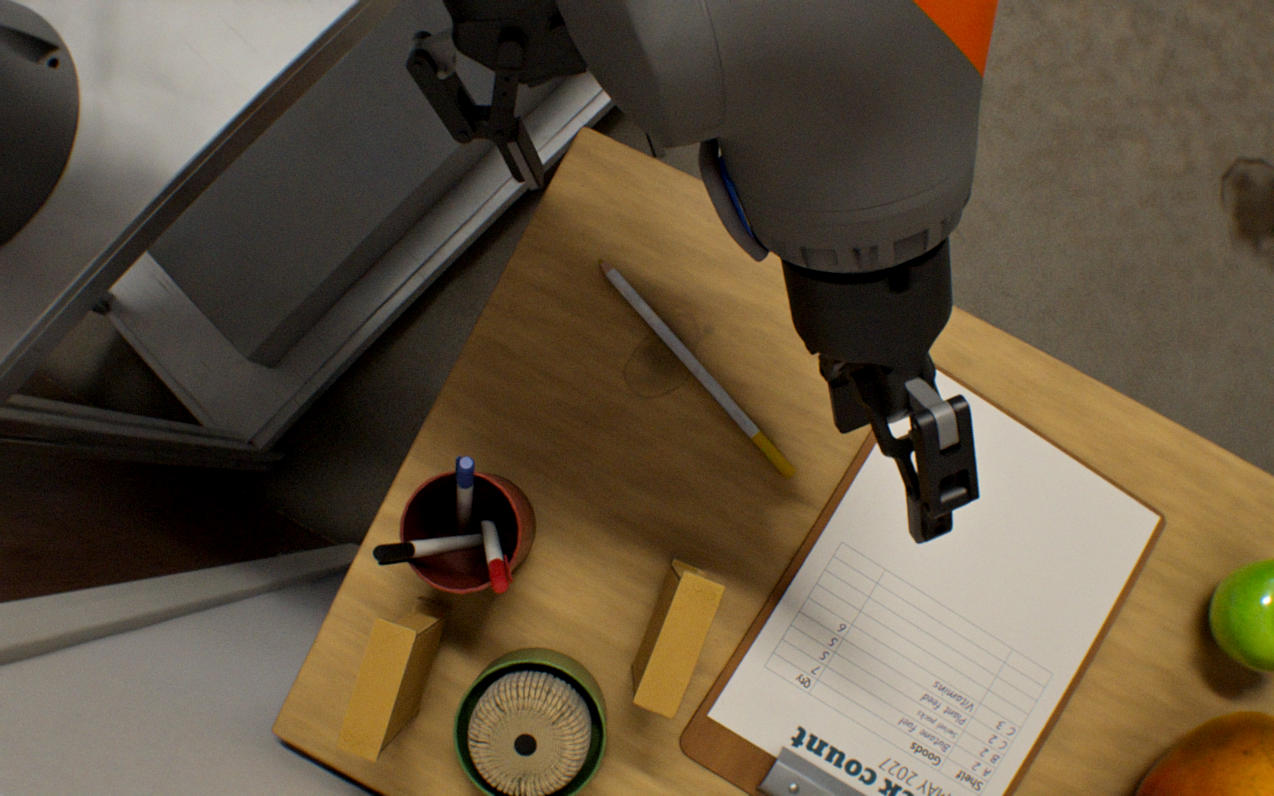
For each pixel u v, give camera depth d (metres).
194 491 1.314
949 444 0.407
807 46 0.292
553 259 0.667
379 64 1.323
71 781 0.460
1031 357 0.660
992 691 0.628
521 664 0.631
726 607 0.639
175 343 1.377
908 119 0.322
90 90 0.721
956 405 0.400
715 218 0.671
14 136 0.660
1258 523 0.646
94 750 0.504
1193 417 1.519
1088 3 1.607
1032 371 0.659
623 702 0.631
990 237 1.553
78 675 0.583
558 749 0.555
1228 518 0.646
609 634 0.637
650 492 0.648
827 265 0.380
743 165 0.362
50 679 0.555
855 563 0.639
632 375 0.657
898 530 0.641
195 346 1.376
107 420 0.965
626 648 0.636
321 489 1.500
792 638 0.632
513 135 0.506
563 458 0.651
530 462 0.650
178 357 1.374
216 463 1.259
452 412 0.654
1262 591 0.574
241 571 0.989
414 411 1.516
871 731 0.625
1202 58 1.597
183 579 0.860
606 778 0.625
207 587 0.872
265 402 1.367
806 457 0.651
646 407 0.655
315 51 0.737
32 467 0.985
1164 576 0.641
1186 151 1.575
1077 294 1.543
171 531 1.051
